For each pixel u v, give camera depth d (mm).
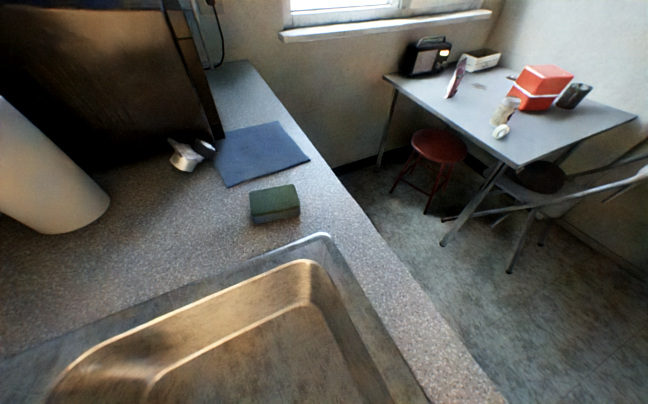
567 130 1084
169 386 445
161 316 364
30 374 320
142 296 384
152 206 502
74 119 477
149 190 531
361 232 482
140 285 395
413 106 1750
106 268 412
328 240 462
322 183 568
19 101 434
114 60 445
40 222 426
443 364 341
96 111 483
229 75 935
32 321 360
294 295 519
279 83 1192
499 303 1298
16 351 337
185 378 453
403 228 1597
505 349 1158
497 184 1260
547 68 1130
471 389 325
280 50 1091
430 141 1477
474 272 1410
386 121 1604
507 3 1488
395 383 322
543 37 1392
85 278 400
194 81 520
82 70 437
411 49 1311
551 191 1201
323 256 441
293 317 529
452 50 1556
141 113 517
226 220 487
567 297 1340
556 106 1230
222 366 466
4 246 434
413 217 1661
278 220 493
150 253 433
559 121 1134
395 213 1678
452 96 1246
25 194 387
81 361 333
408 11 1271
